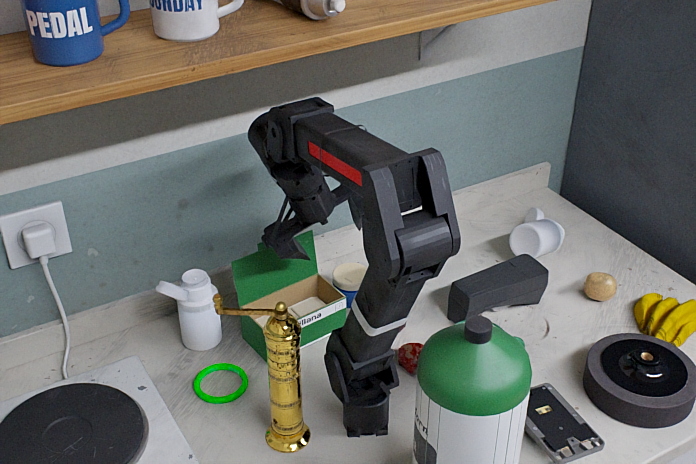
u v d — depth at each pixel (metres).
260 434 1.135
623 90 1.482
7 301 1.198
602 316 1.335
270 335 1.010
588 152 1.603
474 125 1.493
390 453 1.108
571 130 1.625
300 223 1.186
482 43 1.408
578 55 1.538
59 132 1.113
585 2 1.482
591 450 1.083
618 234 1.522
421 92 1.393
